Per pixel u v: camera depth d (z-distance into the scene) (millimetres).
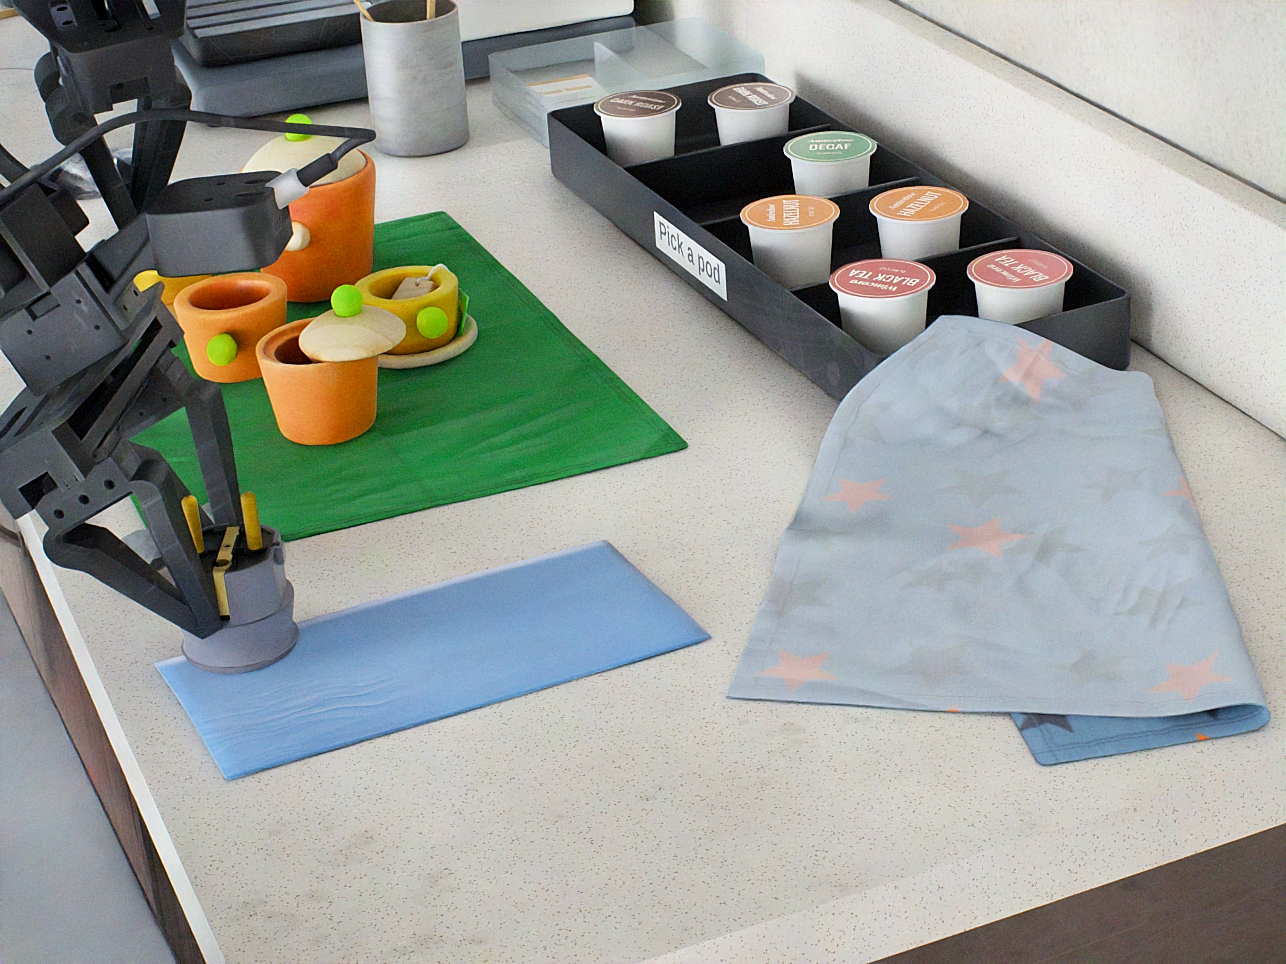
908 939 891
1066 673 995
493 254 1436
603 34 1743
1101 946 942
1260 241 1162
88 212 1531
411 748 971
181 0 947
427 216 1494
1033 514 1116
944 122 1426
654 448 1197
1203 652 992
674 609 1055
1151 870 941
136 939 1016
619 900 876
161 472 974
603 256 1426
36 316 987
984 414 1207
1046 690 984
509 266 1419
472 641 1040
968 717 973
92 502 966
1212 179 1206
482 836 915
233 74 1670
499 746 970
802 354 1259
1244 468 1152
